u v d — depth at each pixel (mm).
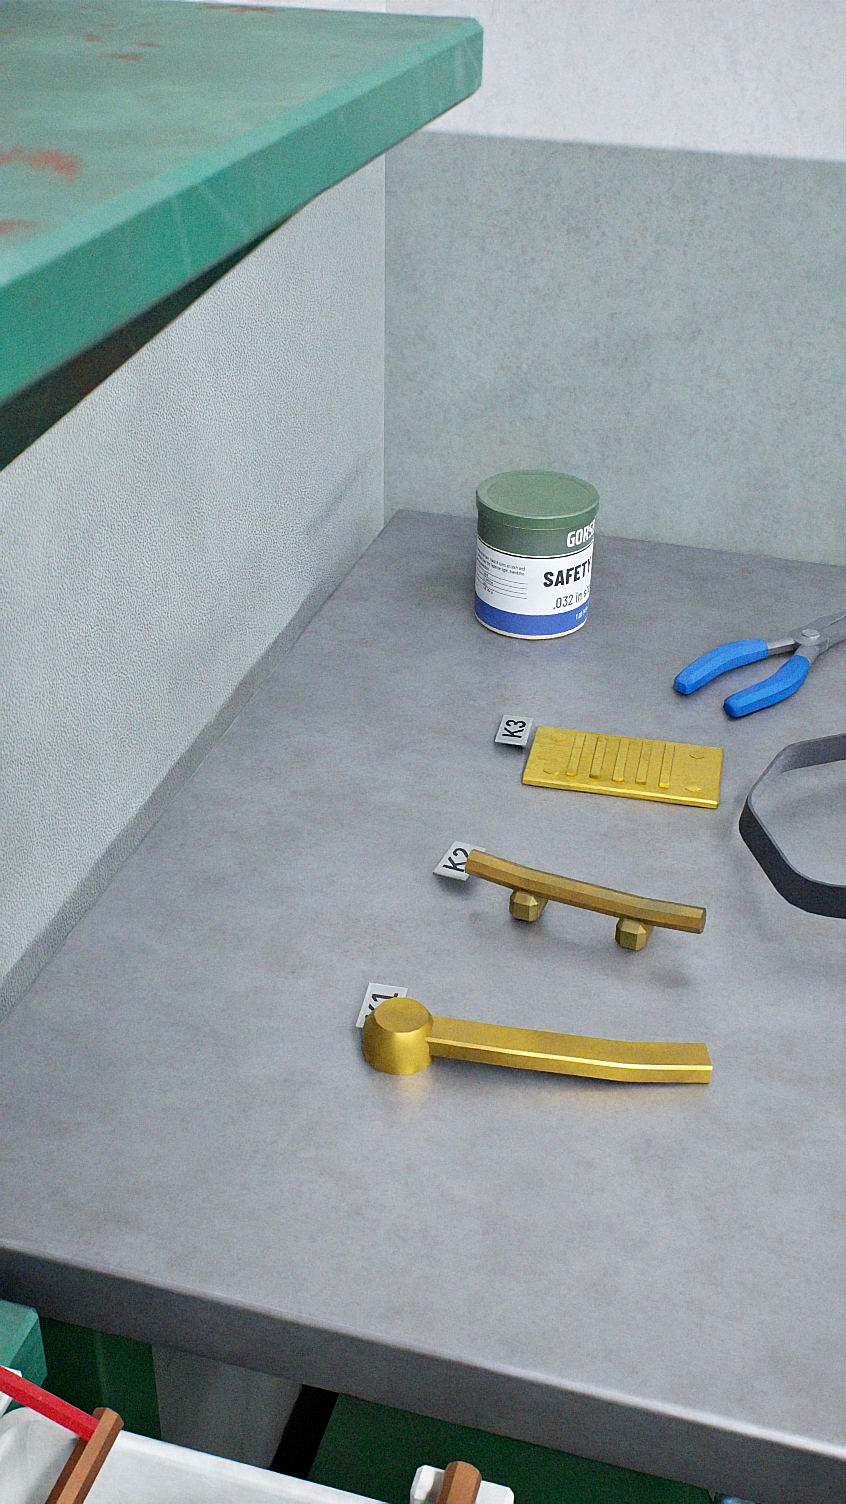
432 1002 748
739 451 1179
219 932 789
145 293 200
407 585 1126
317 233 1033
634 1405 569
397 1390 601
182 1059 712
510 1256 622
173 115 237
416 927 796
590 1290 609
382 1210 640
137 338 378
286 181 240
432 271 1175
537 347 1182
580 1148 671
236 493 968
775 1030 736
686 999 753
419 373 1217
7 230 178
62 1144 667
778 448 1170
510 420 1216
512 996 753
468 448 1237
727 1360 583
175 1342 624
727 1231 634
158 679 898
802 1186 655
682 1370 579
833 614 1073
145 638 872
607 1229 634
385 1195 647
